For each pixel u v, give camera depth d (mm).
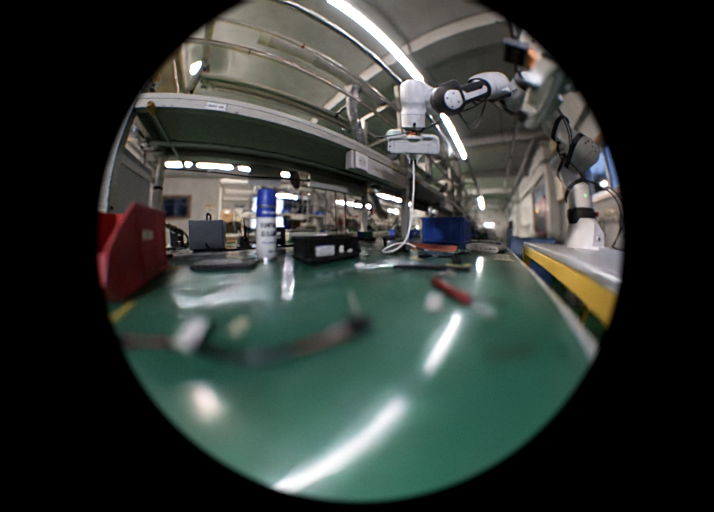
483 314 115
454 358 72
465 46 740
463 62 1116
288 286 203
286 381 58
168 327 59
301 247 352
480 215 13469
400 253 525
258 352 67
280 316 125
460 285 200
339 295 183
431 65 1351
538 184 2781
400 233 1785
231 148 459
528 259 474
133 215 75
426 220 1020
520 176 3571
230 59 880
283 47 442
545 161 1755
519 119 120
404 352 86
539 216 2795
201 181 3972
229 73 1114
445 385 54
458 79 1473
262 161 713
